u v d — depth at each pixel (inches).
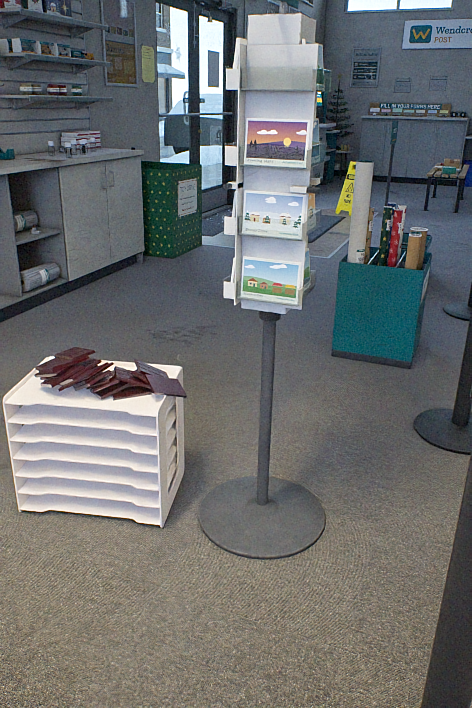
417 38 372.59
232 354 121.57
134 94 198.27
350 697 51.92
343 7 382.76
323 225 248.69
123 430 72.20
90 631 57.87
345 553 68.49
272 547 68.26
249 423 95.69
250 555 67.34
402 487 80.45
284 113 53.91
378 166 388.26
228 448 88.71
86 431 71.83
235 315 143.65
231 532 70.29
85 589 62.80
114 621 59.02
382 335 115.84
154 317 141.34
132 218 176.57
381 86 390.63
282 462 85.52
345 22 385.35
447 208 296.88
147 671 53.93
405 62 380.59
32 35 150.39
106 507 74.09
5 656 55.12
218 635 57.69
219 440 90.76
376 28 379.96
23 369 113.15
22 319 138.51
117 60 186.47
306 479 81.77
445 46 368.51
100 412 71.18
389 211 115.25
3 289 140.04
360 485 80.71
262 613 60.26
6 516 73.48
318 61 55.59
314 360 119.47
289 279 58.80
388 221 115.98
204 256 197.25
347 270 113.90
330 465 85.03
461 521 28.88
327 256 199.69
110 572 65.11
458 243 222.47
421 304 115.78
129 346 124.54
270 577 64.83
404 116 376.46
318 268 185.56
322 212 279.14
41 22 152.56
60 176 143.90
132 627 58.39
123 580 64.06
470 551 28.63
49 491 72.87
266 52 52.65
